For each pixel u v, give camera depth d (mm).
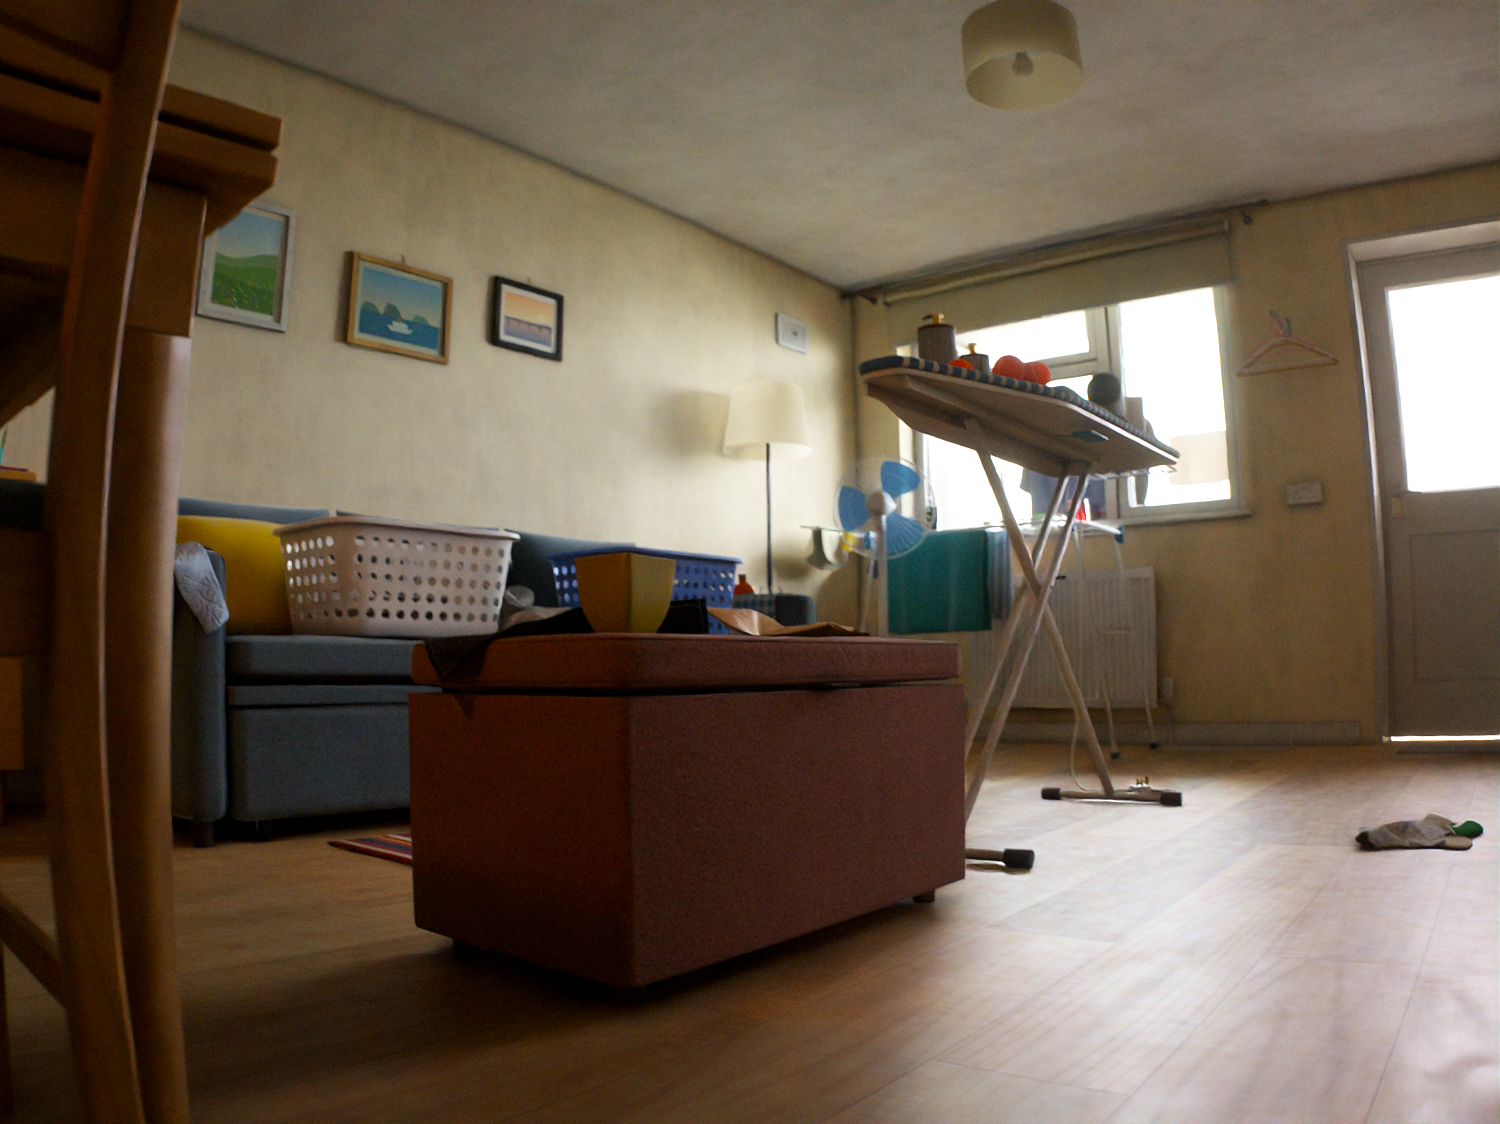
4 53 532
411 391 3439
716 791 1169
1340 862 1676
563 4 2882
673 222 4479
